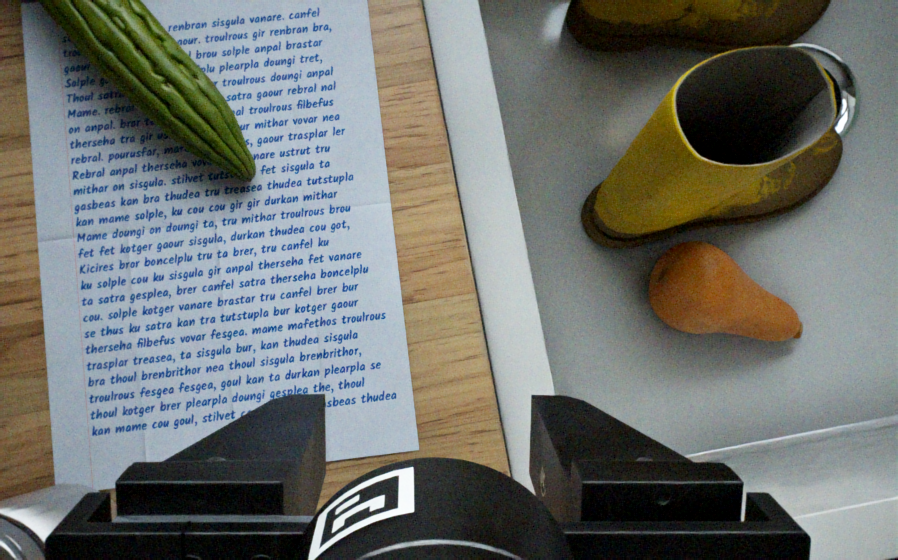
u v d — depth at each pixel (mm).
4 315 425
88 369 422
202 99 409
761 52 456
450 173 440
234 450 222
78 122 436
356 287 431
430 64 446
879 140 709
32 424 419
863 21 720
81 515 182
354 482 172
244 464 195
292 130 439
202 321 427
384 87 443
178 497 185
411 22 448
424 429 425
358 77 443
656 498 190
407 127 441
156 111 409
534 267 689
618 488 188
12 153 434
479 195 449
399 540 140
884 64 717
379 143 439
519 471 434
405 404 425
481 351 430
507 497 163
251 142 437
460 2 460
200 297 428
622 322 686
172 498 185
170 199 433
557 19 712
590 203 670
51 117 436
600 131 703
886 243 700
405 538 140
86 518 181
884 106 713
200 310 427
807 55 453
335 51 444
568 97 705
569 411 256
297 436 232
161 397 422
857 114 709
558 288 688
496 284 444
